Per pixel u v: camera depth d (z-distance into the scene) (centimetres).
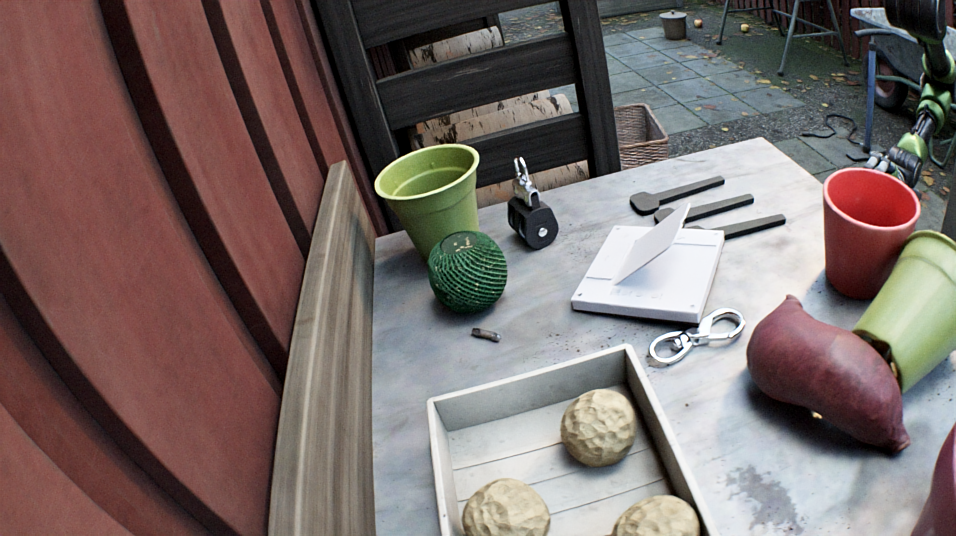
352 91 81.7
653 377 43.5
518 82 87.5
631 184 68.6
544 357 48.2
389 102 85.7
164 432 20.2
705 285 46.9
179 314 24.8
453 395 40.9
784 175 62.9
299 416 31.9
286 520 25.5
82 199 18.0
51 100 16.0
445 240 53.5
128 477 18.1
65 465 14.2
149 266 22.9
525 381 41.2
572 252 59.8
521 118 106.4
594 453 35.2
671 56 361.9
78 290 16.7
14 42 12.9
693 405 40.1
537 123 93.2
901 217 41.1
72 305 16.1
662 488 34.6
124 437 18.0
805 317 36.0
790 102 268.1
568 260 58.8
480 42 179.2
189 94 30.5
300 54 62.8
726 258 53.1
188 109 30.2
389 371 50.8
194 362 25.0
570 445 36.2
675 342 44.5
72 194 17.3
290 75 58.4
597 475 36.9
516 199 61.7
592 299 50.4
